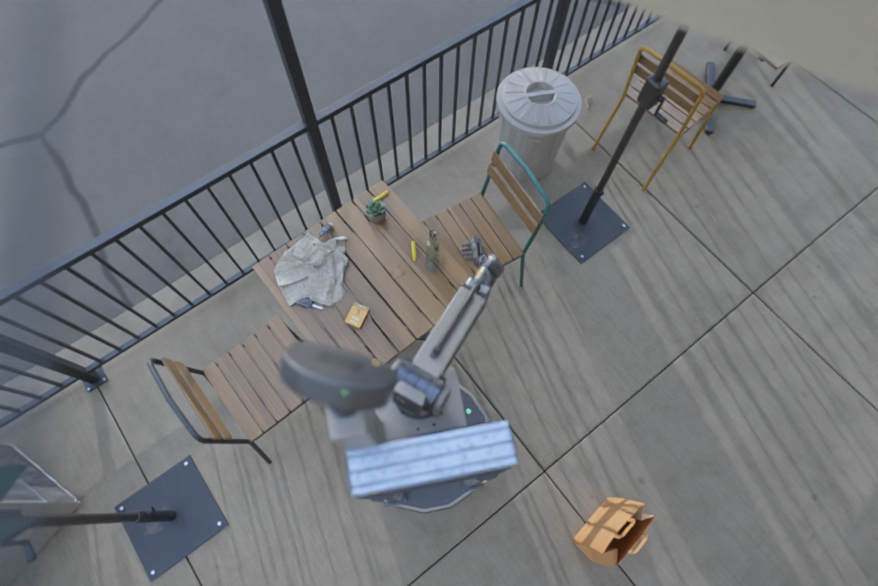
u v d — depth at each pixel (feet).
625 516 7.186
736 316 9.535
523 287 9.692
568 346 9.282
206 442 6.103
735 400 8.960
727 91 11.504
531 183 10.538
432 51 7.985
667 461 8.571
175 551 7.958
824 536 8.184
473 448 4.376
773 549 8.103
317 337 6.786
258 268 7.137
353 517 8.198
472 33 8.136
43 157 0.621
